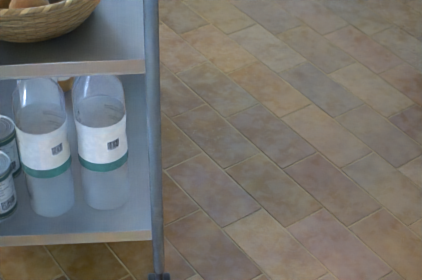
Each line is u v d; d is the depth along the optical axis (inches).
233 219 68.56
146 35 46.46
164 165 73.35
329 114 79.21
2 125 60.15
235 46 87.55
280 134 76.83
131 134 66.09
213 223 68.17
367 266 64.85
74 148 64.70
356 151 75.22
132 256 65.29
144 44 47.11
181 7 93.27
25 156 55.66
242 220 68.49
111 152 56.15
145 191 61.24
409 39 89.40
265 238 67.00
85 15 50.65
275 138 76.39
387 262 65.20
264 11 92.96
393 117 79.08
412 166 73.82
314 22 91.45
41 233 57.84
